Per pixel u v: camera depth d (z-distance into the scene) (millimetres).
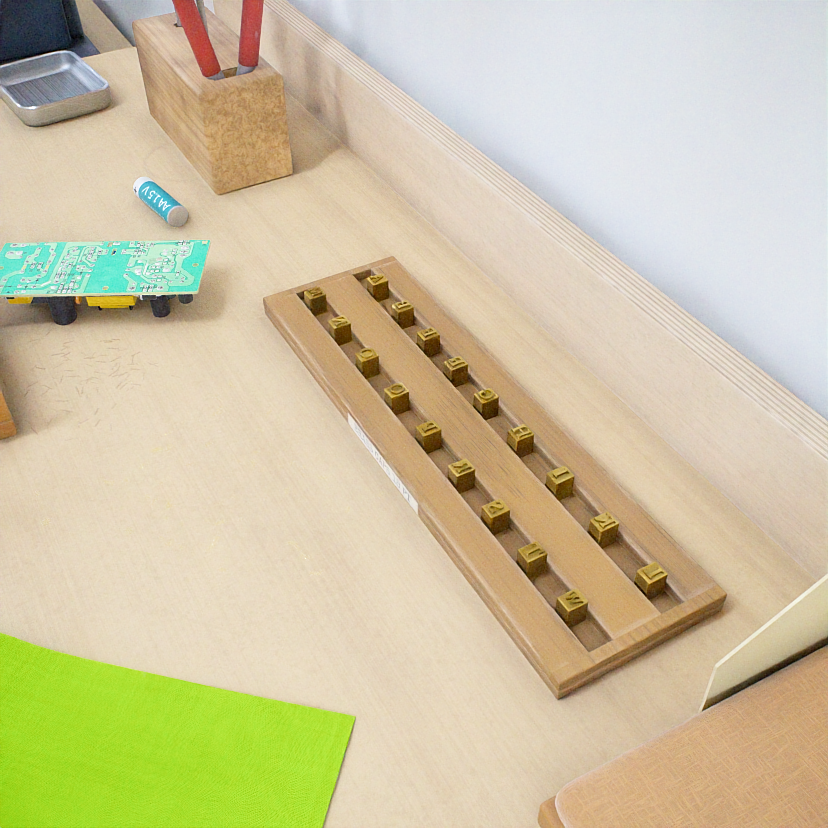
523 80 548
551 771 357
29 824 342
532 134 559
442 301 568
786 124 396
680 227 475
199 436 488
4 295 536
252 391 512
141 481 465
